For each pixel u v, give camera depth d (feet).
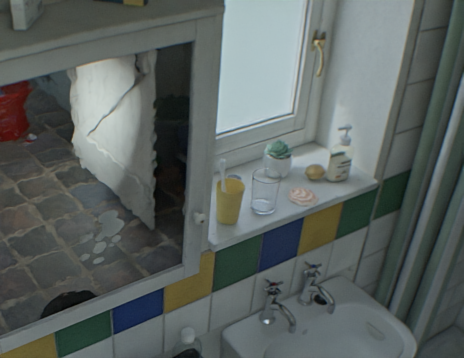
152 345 5.537
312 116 6.087
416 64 5.076
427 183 5.772
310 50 5.526
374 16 5.045
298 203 5.472
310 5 5.210
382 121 5.451
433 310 6.367
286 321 5.982
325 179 5.787
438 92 5.094
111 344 5.232
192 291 5.364
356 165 5.953
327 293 5.833
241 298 5.814
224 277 5.479
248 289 5.785
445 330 9.239
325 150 6.187
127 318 5.134
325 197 5.566
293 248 5.763
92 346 5.120
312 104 5.981
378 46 5.145
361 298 6.199
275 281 5.940
